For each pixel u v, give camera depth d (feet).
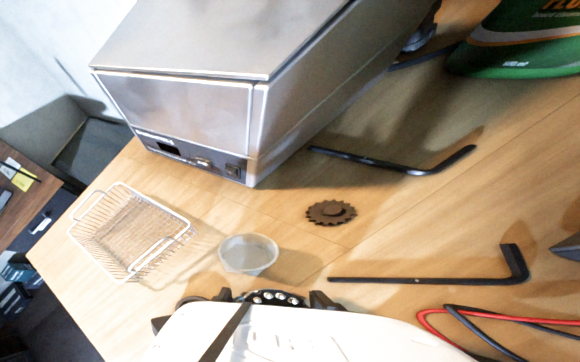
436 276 0.463
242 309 0.333
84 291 0.951
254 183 0.651
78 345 4.249
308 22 0.298
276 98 0.356
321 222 0.574
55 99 3.029
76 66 2.164
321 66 0.359
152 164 0.930
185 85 0.417
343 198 0.574
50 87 2.885
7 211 2.169
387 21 0.368
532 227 0.418
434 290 0.460
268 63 0.313
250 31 0.341
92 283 0.939
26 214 2.035
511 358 0.396
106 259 0.932
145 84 0.489
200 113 0.471
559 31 0.388
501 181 0.450
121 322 0.821
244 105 0.378
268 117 0.389
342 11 0.294
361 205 0.552
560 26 0.383
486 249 0.439
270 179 0.677
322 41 0.309
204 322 0.313
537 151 0.436
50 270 1.099
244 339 0.254
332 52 0.345
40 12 1.688
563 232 0.400
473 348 0.418
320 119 0.547
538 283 0.400
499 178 0.452
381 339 0.223
